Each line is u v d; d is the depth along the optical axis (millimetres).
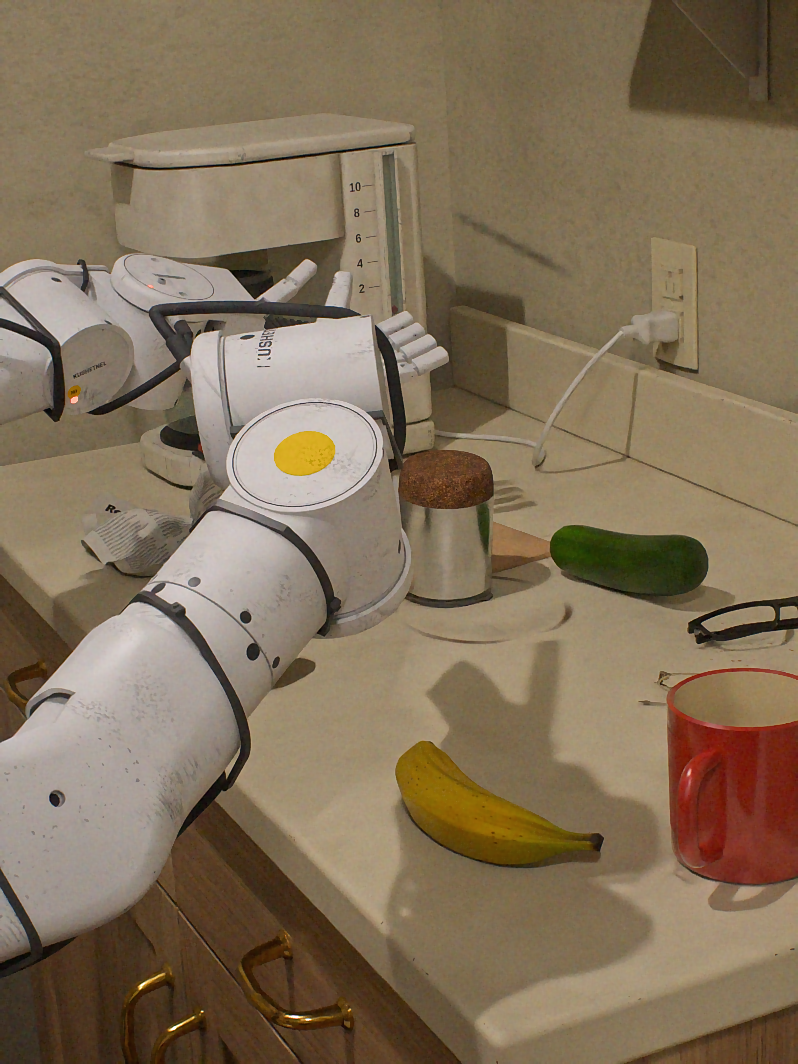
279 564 895
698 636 1391
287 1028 1180
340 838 1127
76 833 789
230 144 1739
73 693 839
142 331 1438
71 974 1909
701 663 1349
